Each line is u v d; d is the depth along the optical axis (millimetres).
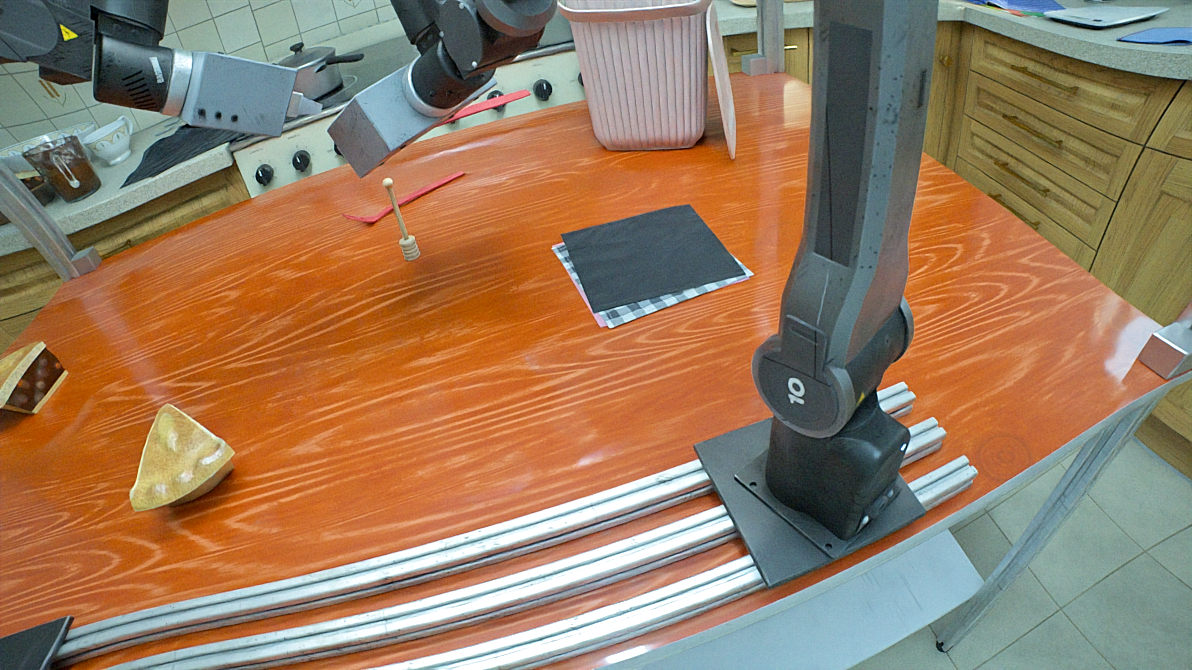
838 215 254
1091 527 1124
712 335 576
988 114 1424
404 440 522
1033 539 721
